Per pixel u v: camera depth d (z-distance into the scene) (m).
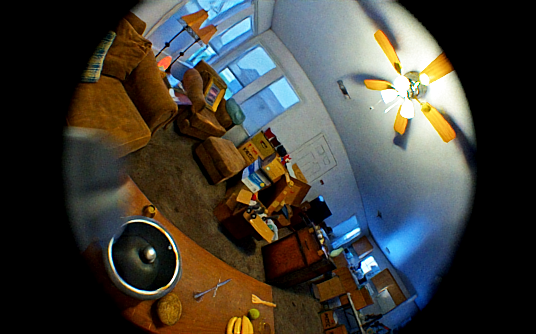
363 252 4.374
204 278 0.541
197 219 1.217
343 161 3.394
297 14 1.201
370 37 0.718
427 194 1.031
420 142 0.910
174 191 1.153
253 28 1.807
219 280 0.570
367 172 2.675
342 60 1.321
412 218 1.507
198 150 1.683
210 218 1.394
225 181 2.187
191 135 1.791
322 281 2.592
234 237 1.537
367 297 1.367
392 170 1.691
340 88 1.800
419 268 1.417
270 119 2.907
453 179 0.575
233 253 1.335
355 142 2.505
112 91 0.452
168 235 0.375
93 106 0.315
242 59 2.360
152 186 0.937
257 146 2.700
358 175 3.312
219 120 2.187
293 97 2.744
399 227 2.074
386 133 1.437
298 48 1.963
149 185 0.912
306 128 3.009
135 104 0.666
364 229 4.752
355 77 1.346
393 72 0.784
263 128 2.947
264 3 1.188
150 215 0.479
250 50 2.276
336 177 3.573
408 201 1.516
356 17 0.648
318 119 2.938
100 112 0.358
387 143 1.523
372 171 2.413
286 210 2.613
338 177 3.578
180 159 1.475
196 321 0.321
